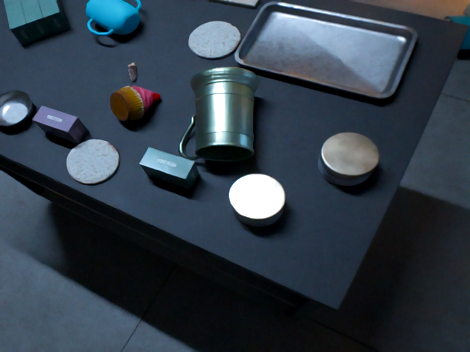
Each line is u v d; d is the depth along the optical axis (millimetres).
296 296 934
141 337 1380
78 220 1616
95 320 1440
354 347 1220
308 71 767
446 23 744
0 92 934
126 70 875
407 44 736
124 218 1114
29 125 875
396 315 1228
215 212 703
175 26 893
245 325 1320
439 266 1254
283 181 697
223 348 1307
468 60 1506
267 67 772
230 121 675
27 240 1632
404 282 1260
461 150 1381
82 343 1417
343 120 716
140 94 780
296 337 1270
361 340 1223
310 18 813
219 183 722
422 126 678
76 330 1441
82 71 902
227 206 702
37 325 1480
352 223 642
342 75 747
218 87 699
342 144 647
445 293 1219
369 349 1208
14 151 856
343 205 657
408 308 1227
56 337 1446
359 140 643
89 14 905
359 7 803
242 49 805
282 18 831
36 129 866
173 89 827
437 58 721
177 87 826
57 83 905
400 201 1362
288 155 714
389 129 689
